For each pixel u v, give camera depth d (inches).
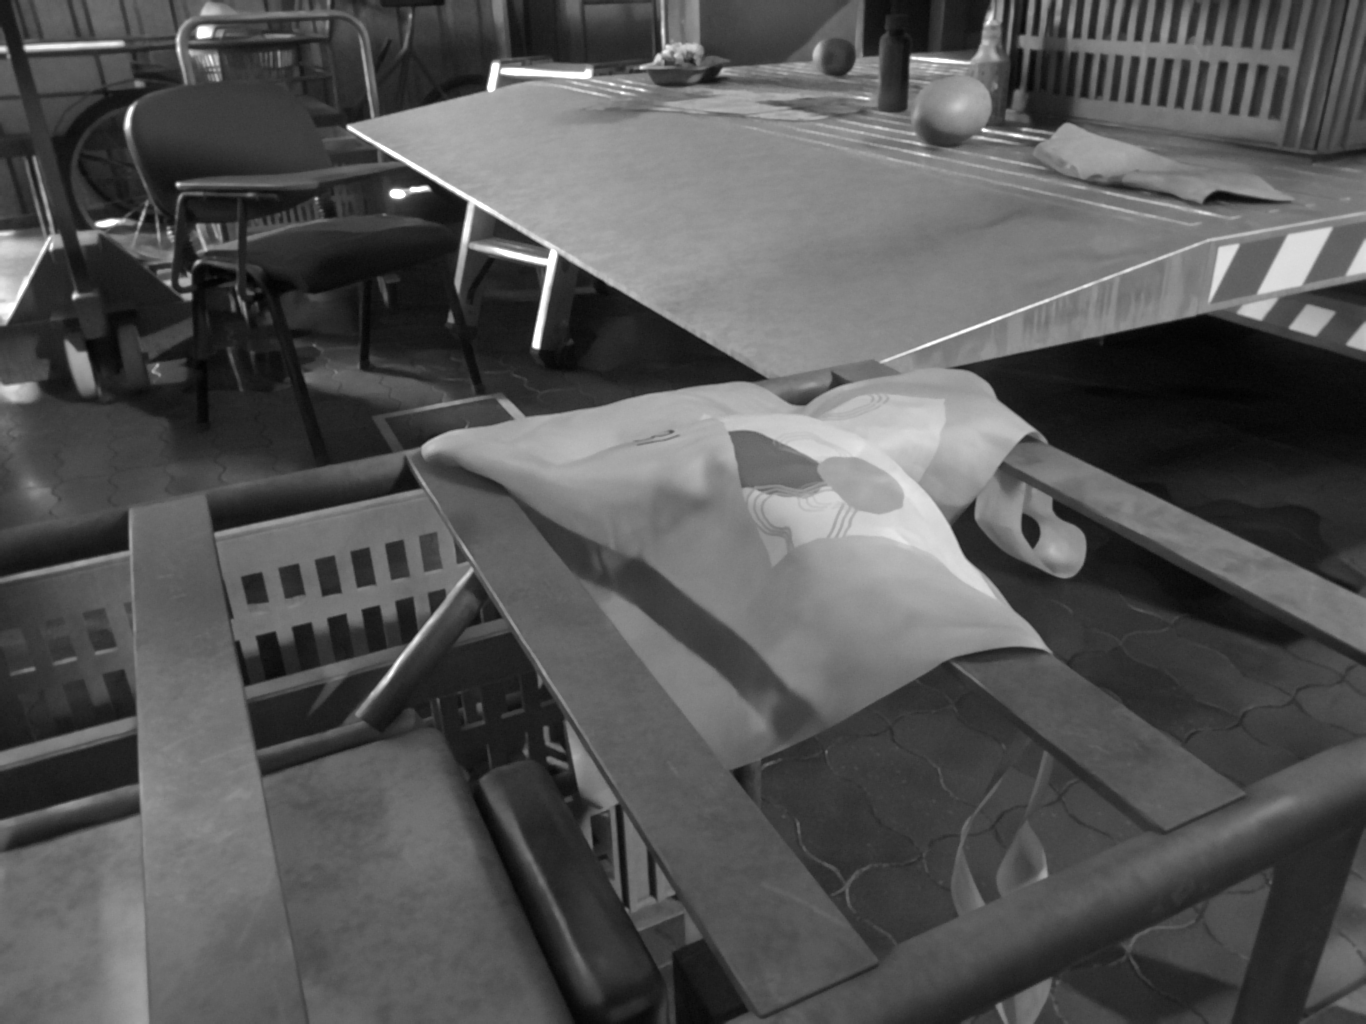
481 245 122.84
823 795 56.55
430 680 22.59
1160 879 10.04
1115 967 46.45
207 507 17.46
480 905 14.92
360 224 102.41
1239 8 43.66
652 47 226.06
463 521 16.77
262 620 28.72
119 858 15.90
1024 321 30.17
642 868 28.30
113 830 16.43
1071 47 51.83
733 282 35.82
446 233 103.07
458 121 73.65
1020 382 110.97
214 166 98.37
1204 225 33.80
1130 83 50.04
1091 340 121.70
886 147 49.75
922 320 30.41
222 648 13.74
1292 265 34.29
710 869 10.16
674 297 35.49
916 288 32.62
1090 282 30.81
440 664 22.54
